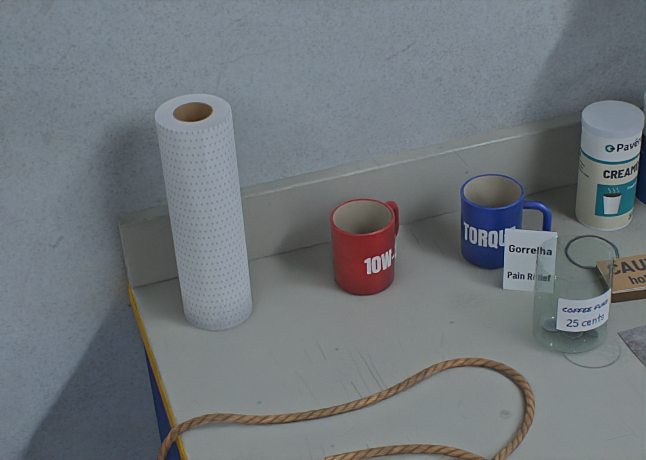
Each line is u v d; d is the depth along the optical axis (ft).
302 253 5.343
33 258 5.062
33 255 5.054
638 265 5.052
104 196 5.009
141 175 5.011
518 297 5.023
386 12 4.961
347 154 5.276
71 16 4.551
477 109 5.364
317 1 4.837
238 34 4.806
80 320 5.304
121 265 5.217
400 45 5.066
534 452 4.324
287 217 5.253
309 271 5.237
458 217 5.501
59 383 5.452
